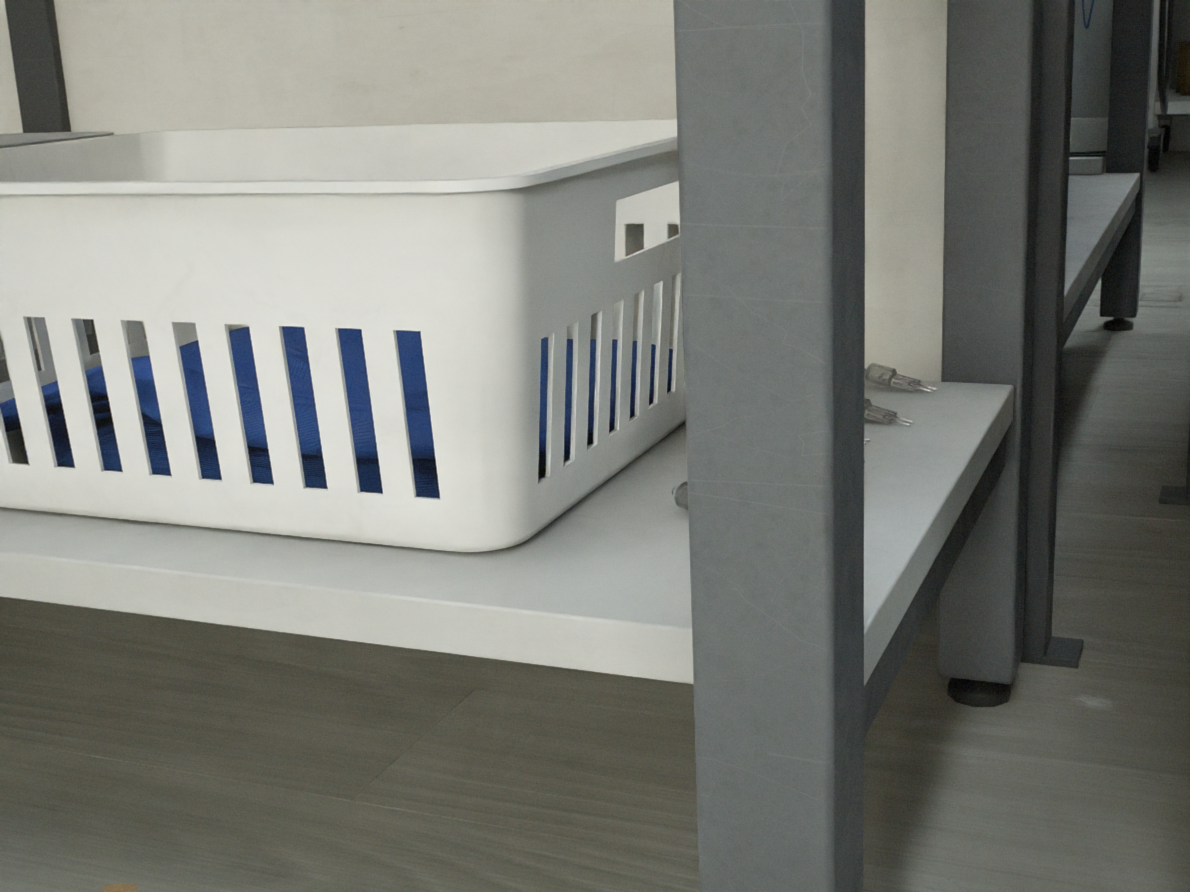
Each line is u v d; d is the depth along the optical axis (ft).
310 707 3.111
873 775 2.724
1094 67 14.097
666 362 2.430
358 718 3.050
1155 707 2.937
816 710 1.504
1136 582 3.579
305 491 2.040
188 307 2.009
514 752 2.875
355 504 2.015
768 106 1.365
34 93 3.755
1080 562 3.723
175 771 2.863
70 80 3.739
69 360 2.120
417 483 2.152
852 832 1.620
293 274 1.928
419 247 1.844
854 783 1.614
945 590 2.921
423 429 2.165
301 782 2.797
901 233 3.057
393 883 2.448
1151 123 12.217
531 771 2.798
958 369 2.800
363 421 2.220
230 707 3.129
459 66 3.331
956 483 2.213
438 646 1.849
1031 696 3.009
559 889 2.409
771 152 1.375
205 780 2.822
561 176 1.890
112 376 2.100
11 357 2.159
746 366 1.438
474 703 3.094
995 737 2.846
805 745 1.519
